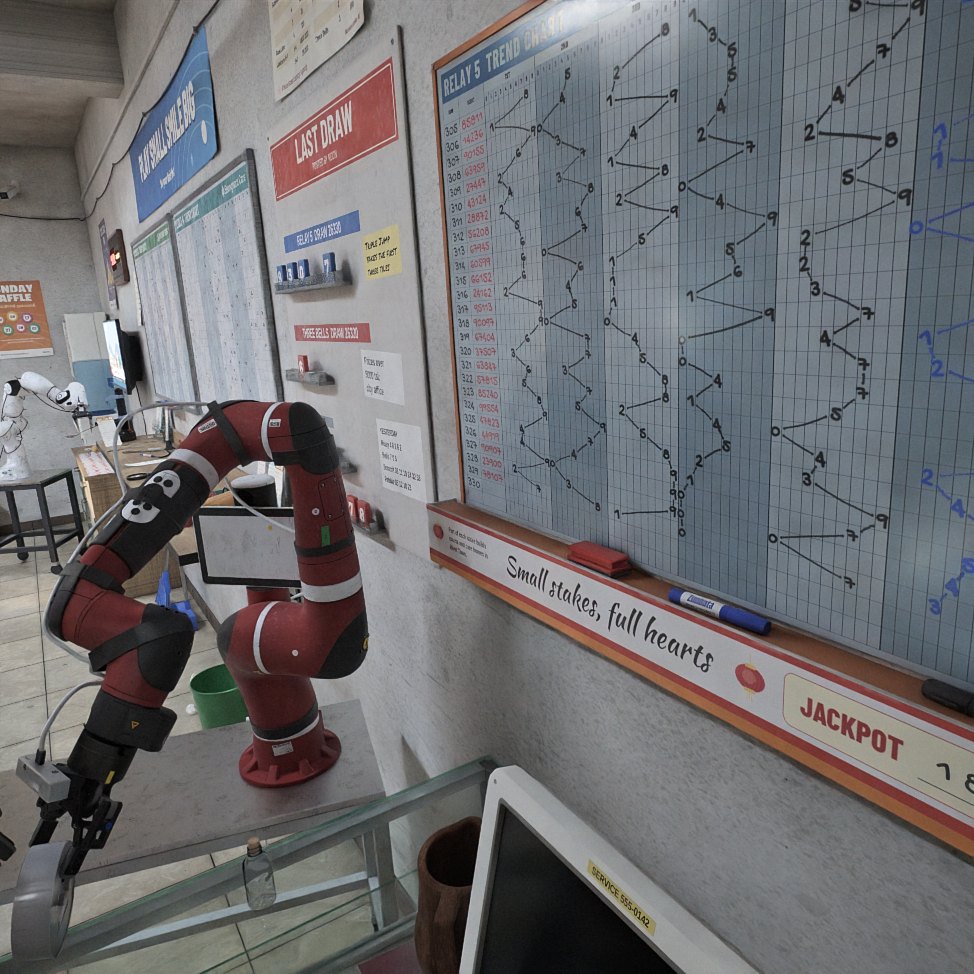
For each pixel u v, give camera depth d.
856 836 0.742
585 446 0.989
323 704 2.378
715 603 0.799
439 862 0.914
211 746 1.631
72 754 0.970
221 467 1.239
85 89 3.516
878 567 0.662
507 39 0.980
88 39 3.372
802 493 0.716
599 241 0.897
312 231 1.707
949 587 0.612
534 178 0.983
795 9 0.639
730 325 0.754
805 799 0.788
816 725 0.686
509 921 0.637
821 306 0.666
